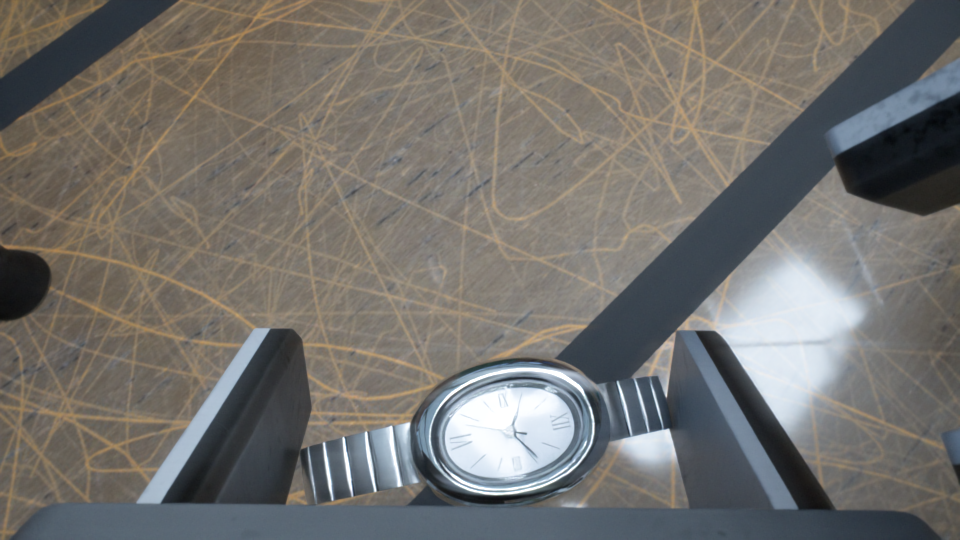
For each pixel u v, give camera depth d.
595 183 0.401
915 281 0.373
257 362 0.126
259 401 0.117
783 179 0.396
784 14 0.435
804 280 0.375
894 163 0.076
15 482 0.357
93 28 0.456
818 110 0.411
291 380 0.131
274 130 0.423
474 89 0.427
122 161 0.420
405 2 0.452
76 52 0.450
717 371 0.123
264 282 0.389
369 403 0.363
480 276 0.385
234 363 0.126
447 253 0.390
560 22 0.441
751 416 0.110
